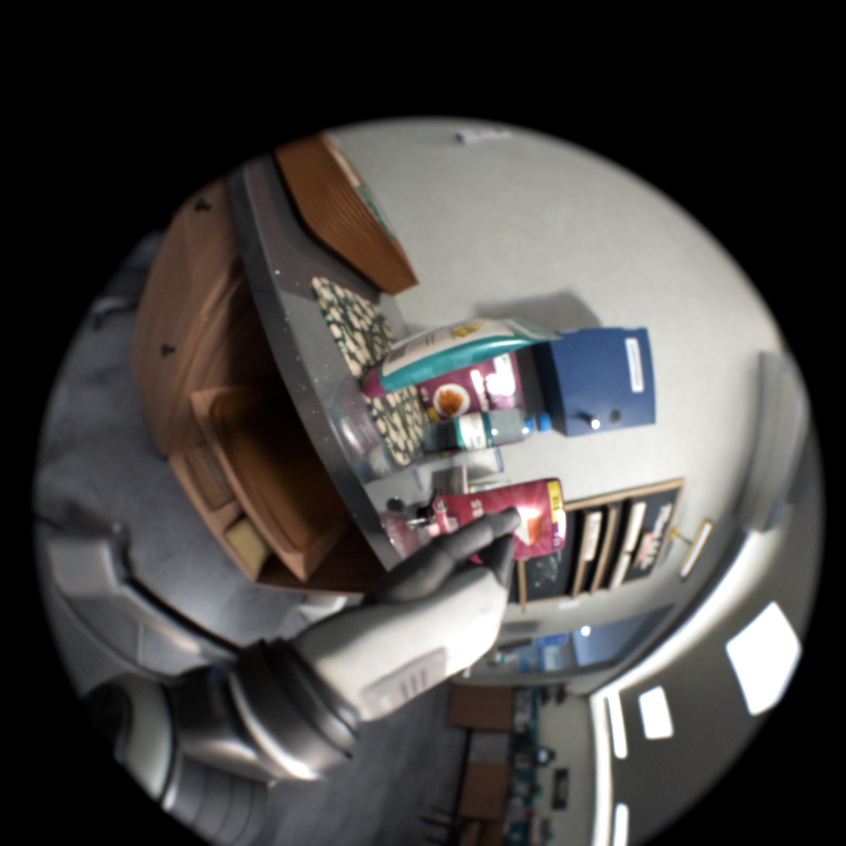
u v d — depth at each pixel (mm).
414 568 88
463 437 306
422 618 73
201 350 147
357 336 183
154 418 220
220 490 505
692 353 199
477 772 1763
